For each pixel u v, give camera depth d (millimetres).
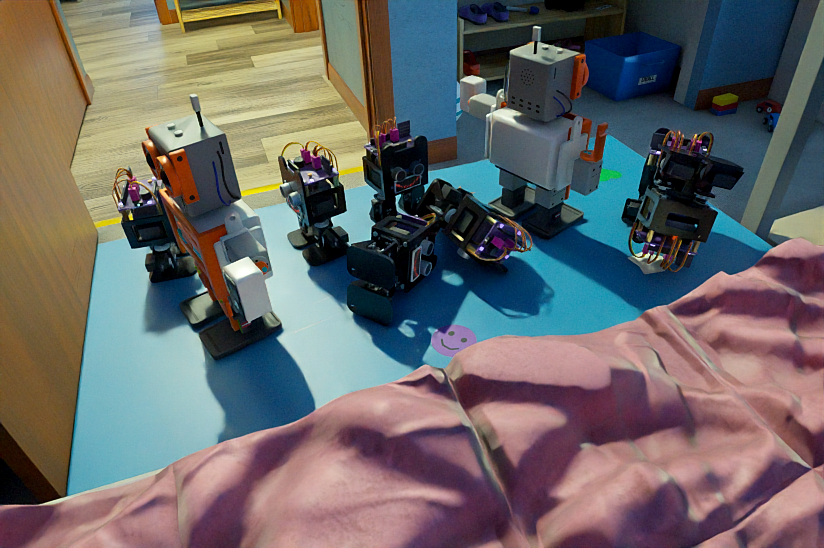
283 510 317
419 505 317
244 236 494
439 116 1791
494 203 768
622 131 2022
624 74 2160
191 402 528
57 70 2070
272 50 2911
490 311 611
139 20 3550
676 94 2213
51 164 1344
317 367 557
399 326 598
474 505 317
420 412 351
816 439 332
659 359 409
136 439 497
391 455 336
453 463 328
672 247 617
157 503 322
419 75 1686
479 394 368
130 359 574
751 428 353
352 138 2053
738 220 1564
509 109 682
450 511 315
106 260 709
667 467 334
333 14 2170
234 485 332
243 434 498
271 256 702
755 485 320
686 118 2094
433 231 634
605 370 369
